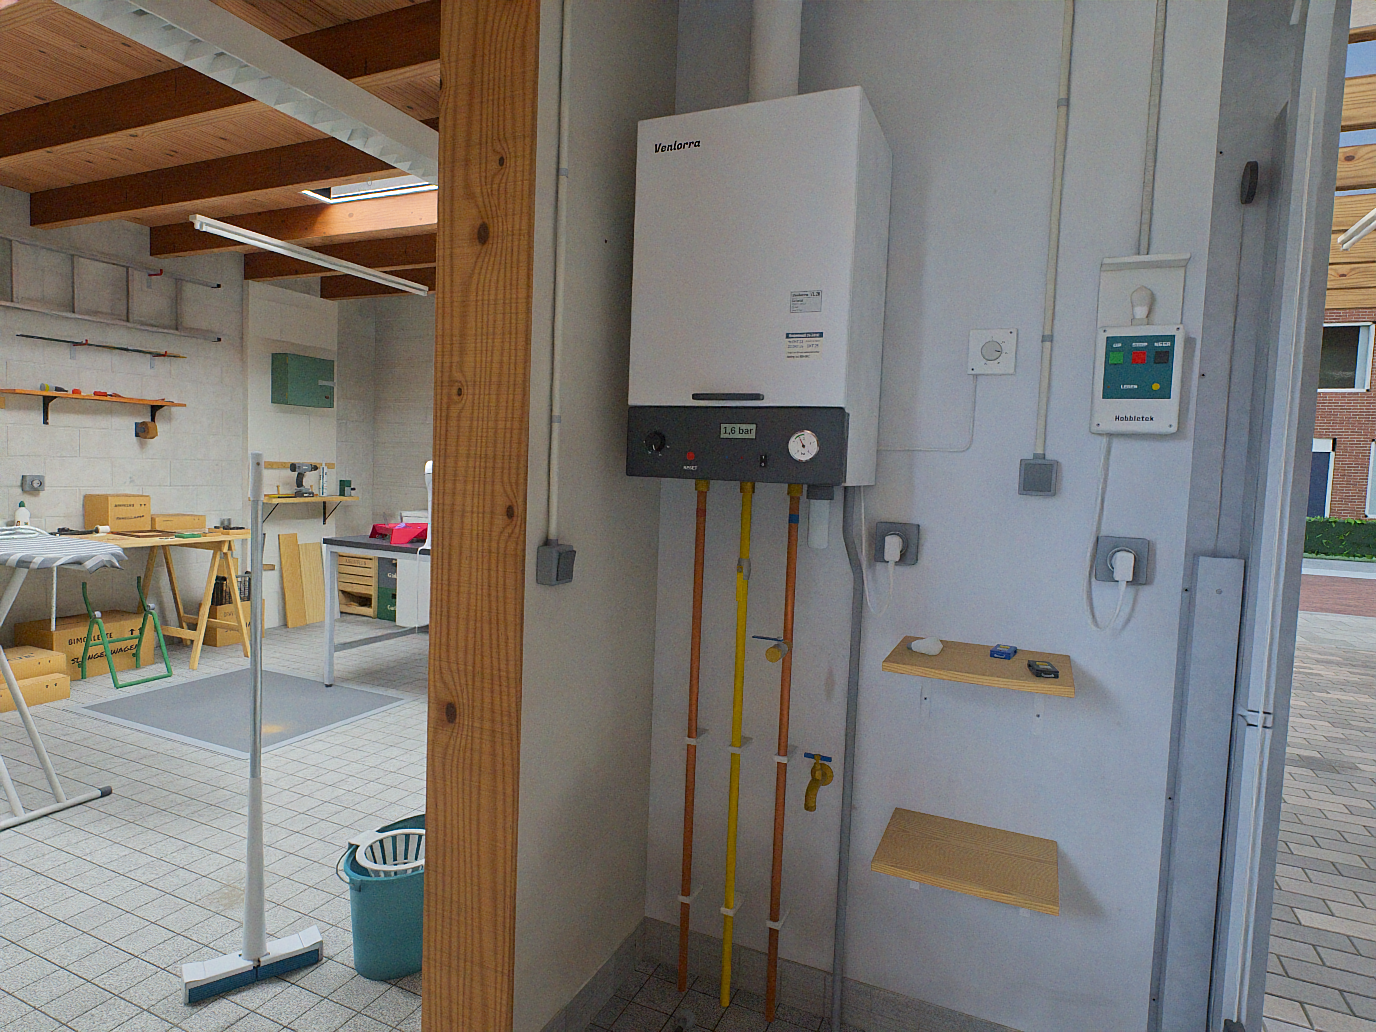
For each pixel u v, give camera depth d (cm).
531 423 142.1
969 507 162.7
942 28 161.2
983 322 160.2
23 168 372.7
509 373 140.2
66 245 426.8
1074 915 157.6
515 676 142.3
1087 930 156.7
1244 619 136.8
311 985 183.3
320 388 554.6
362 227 396.1
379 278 484.5
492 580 143.6
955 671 139.5
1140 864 152.4
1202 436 145.3
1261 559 130.5
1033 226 155.7
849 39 169.1
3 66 271.3
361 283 559.0
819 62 171.9
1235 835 134.4
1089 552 151.1
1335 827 291.6
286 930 203.9
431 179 291.2
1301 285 126.8
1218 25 142.0
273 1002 177.1
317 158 324.6
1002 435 159.6
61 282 425.6
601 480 165.9
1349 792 325.9
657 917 197.1
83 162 361.6
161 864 233.5
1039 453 154.8
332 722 360.8
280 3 226.4
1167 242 146.5
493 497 142.8
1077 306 153.1
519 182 137.7
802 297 141.9
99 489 449.0
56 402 426.9
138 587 430.4
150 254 465.7
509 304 139.6
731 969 188.5
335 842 250.8
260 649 181.2
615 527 172.6
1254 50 139.8
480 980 148.5
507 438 141.0
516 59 137.0
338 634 536.3
